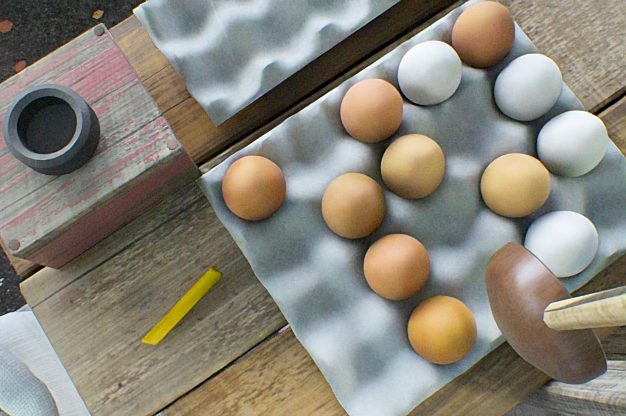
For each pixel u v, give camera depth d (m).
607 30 0.505
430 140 0.436
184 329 0.462
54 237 0.415
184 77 0.479
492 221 0.452
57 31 1.382
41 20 1.388
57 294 0.469
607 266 0.467
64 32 1.382
